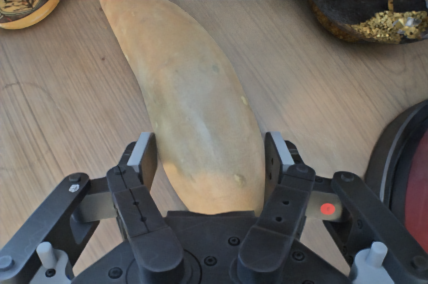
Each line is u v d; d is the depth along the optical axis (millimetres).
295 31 220
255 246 80
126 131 197
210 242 93
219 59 157
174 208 189
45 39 205
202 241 93
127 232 89
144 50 162
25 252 87
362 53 221
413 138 185
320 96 211
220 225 100
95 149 193
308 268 82
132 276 81
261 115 205
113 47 207
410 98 217
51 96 198
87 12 212
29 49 203
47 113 195
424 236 148
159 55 156
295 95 209
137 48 164
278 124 204
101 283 79
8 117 193
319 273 80
